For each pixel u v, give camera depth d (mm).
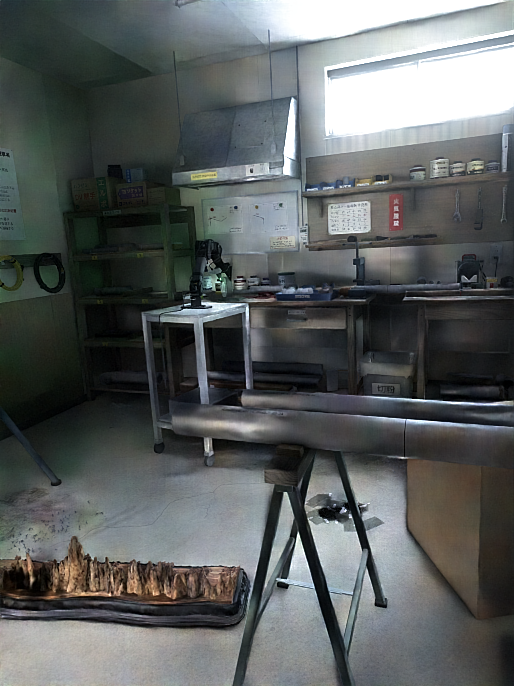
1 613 1649
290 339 3774
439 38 3023
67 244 3793
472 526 1528
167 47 3224
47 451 3059
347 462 2672
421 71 3180
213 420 1260
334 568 1822
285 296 2987
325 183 3385
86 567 1666
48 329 3649
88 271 4055
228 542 2017
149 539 2070
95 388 3994
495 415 1250
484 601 1539
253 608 1234
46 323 3630
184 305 2992
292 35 3147
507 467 1033
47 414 3659
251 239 3711
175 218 3888
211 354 3963
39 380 3579
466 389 2947
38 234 3557
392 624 1549
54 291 3596
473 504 1511
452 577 1685
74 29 2902
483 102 3093
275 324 3033
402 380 2896
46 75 3608
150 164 3896
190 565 1886
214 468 2690
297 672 1397
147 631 1577
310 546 1146
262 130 3265
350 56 3220
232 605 1561
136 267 4140
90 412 3756
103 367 4254
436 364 3423
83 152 3978
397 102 3247
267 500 2326
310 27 3046
